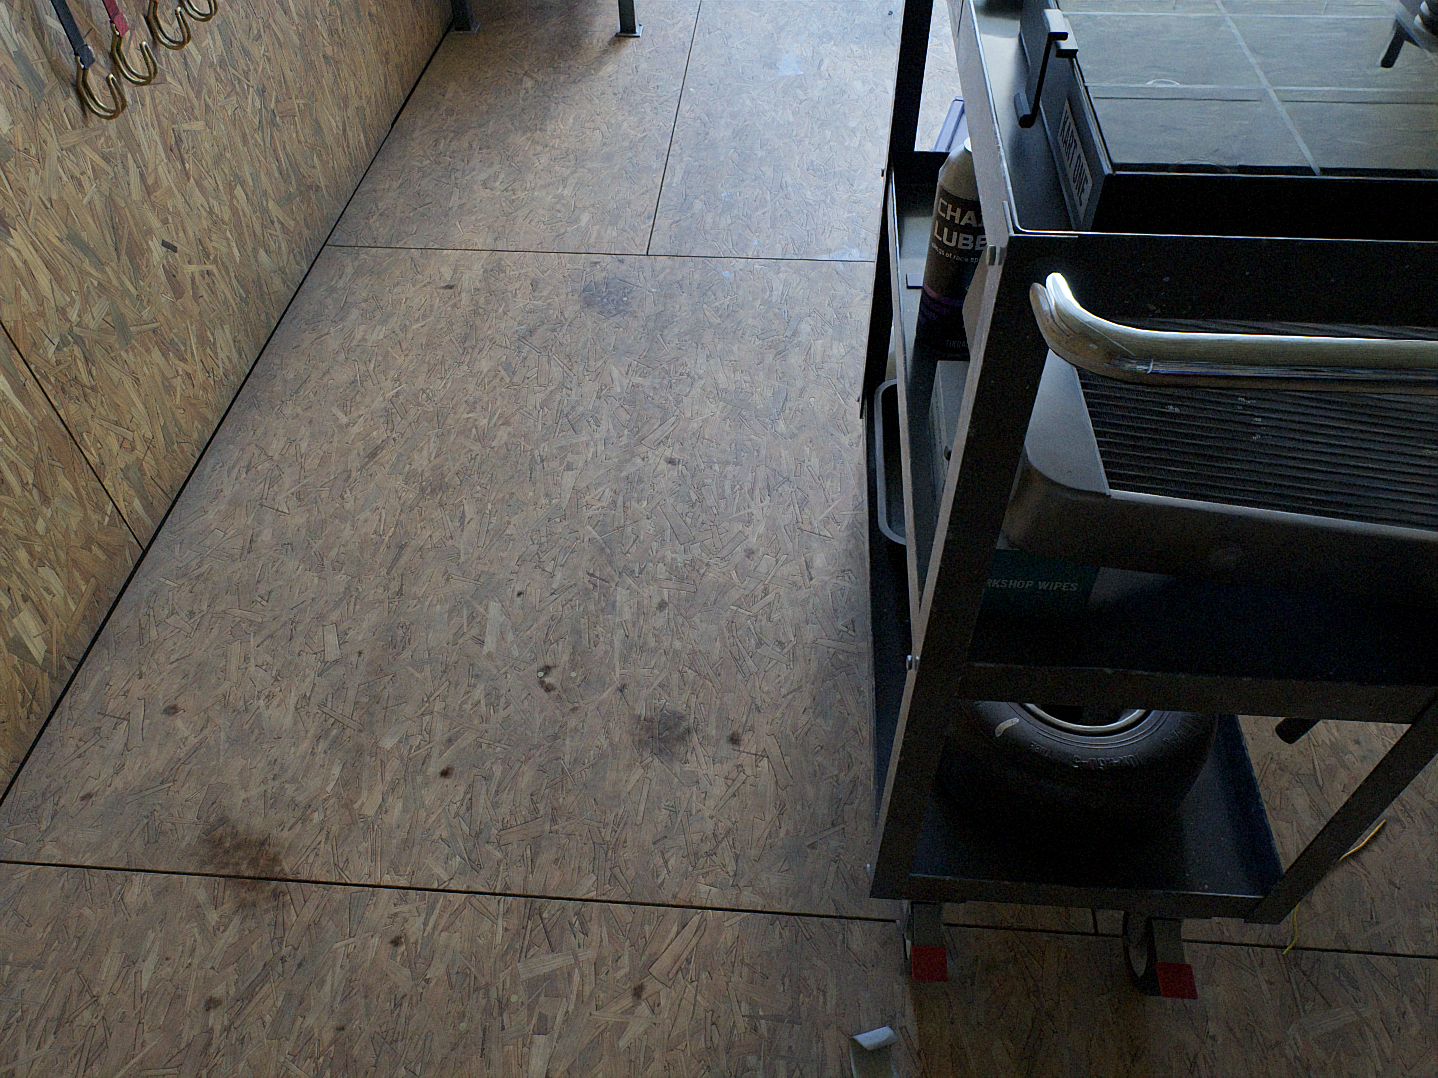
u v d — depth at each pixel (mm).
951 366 850
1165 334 406
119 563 1473
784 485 1599
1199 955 1122
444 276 1980
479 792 1263
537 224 2095
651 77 2517
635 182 2196
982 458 560
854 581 1472
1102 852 967
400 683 1369
